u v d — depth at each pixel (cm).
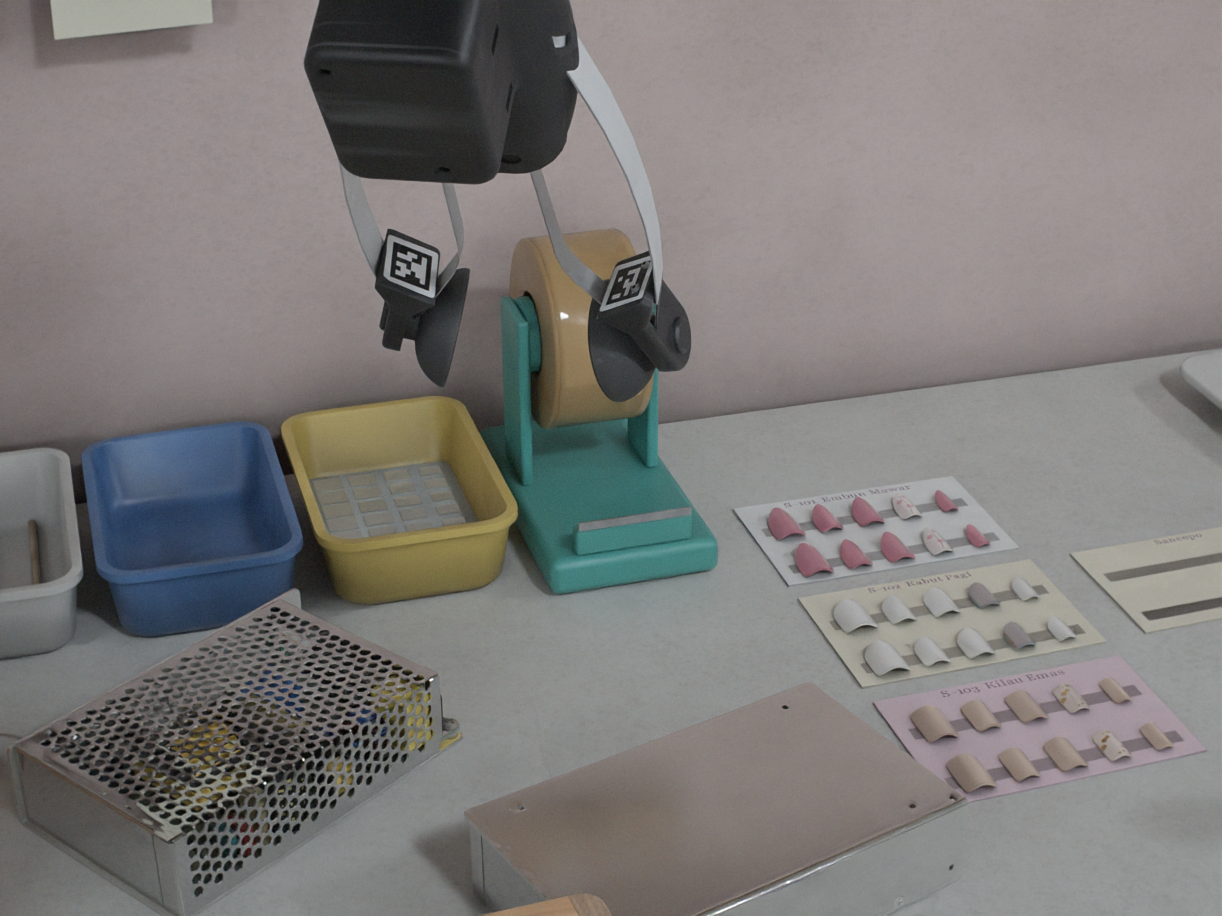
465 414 103.9
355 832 79.9
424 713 83.0
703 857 72.3
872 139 109.8
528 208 105.9
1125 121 113.8
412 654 91.5
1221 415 112.6
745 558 98.9
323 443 104.6
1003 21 108.9
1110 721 86.0
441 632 93.1
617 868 71.8
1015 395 115.0
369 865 78.0
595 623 93.8
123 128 97.9
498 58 49.9
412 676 82.9
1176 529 101.1
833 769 77.0
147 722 84.1
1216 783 82.1
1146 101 113.6
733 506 103.6
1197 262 119.4
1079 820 80.1
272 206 101.9
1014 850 78.5
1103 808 80.8
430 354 67.1
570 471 102.7
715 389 113.7
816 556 97.7
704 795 75.6
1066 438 110.2
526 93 52.9
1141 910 75.0
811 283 112.5
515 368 99.1
